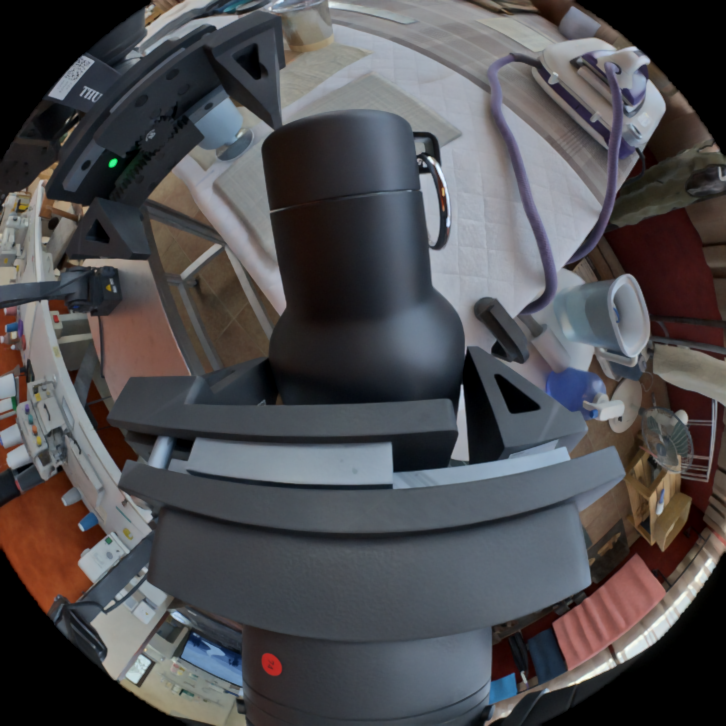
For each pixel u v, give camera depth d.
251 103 0.076
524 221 0.248
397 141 0.059
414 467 0.055
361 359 0.076
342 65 0.230
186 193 1.149
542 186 0.239
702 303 0.478
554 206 0.240
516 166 0.225
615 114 0.110
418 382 0.078
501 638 1.429
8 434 0.285
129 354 0.520
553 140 0.241
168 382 0.060
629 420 1.065
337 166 0.057
